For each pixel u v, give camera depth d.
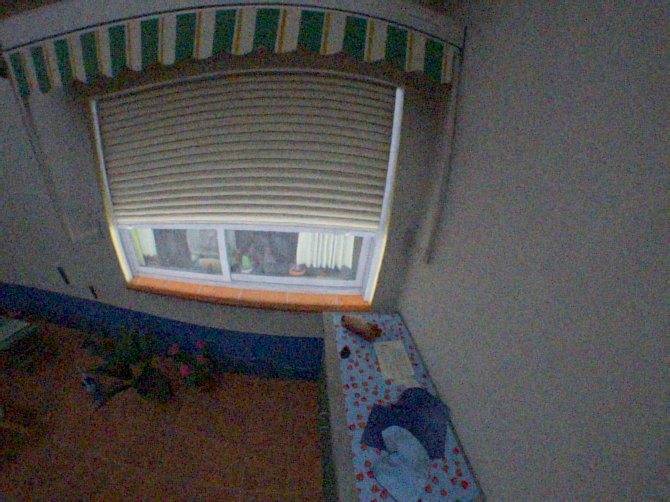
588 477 0.120
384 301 1.201
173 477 0.614
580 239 0.216
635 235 0.132
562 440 0.174
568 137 0.213
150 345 0.990
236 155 0.817
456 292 0.644
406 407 0.560
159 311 1.134
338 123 0.794
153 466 0.623
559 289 0.256
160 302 1.098
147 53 0.338
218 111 0.702
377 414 0.547
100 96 0.495
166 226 0.919
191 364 1.434
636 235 0.131
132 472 0.554
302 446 1.002
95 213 0.756
